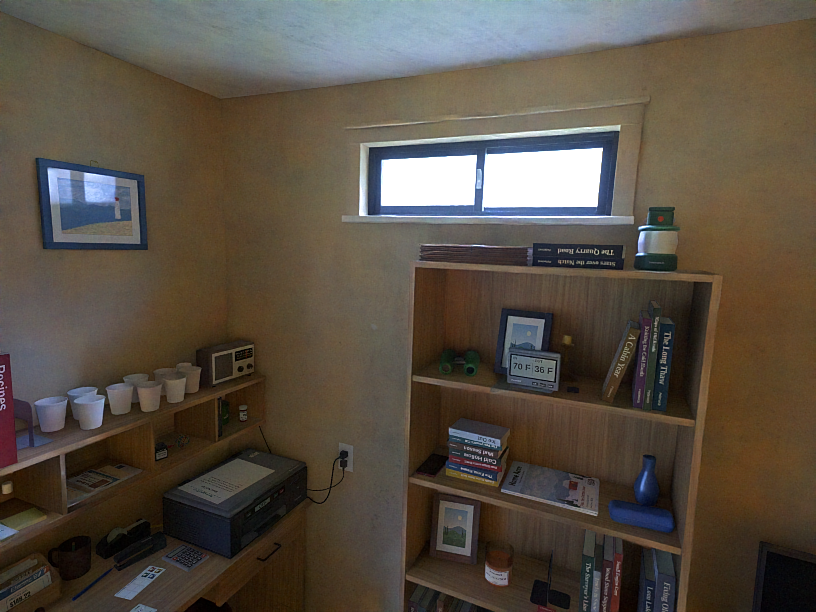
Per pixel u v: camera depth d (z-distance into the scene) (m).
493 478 1.456
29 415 1.318
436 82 1.626
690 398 1.254
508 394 1.345
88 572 1.572
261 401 2.080
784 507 1.358
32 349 1.457
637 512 1.288
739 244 1.327
